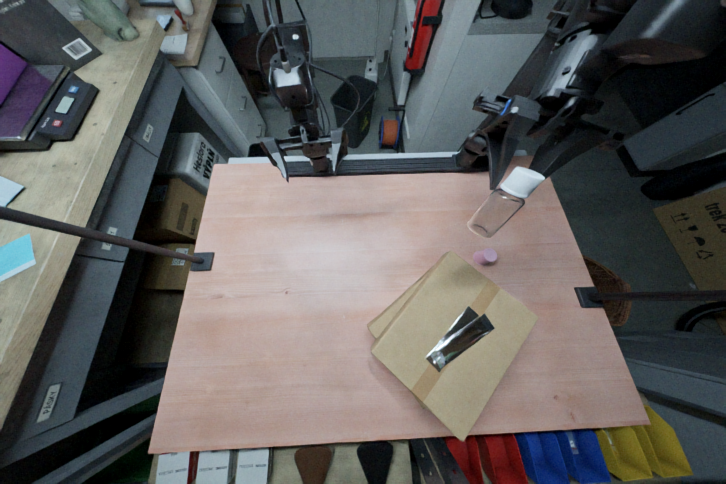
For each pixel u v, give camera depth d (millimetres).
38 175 502
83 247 522
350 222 617
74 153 525
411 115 1332
